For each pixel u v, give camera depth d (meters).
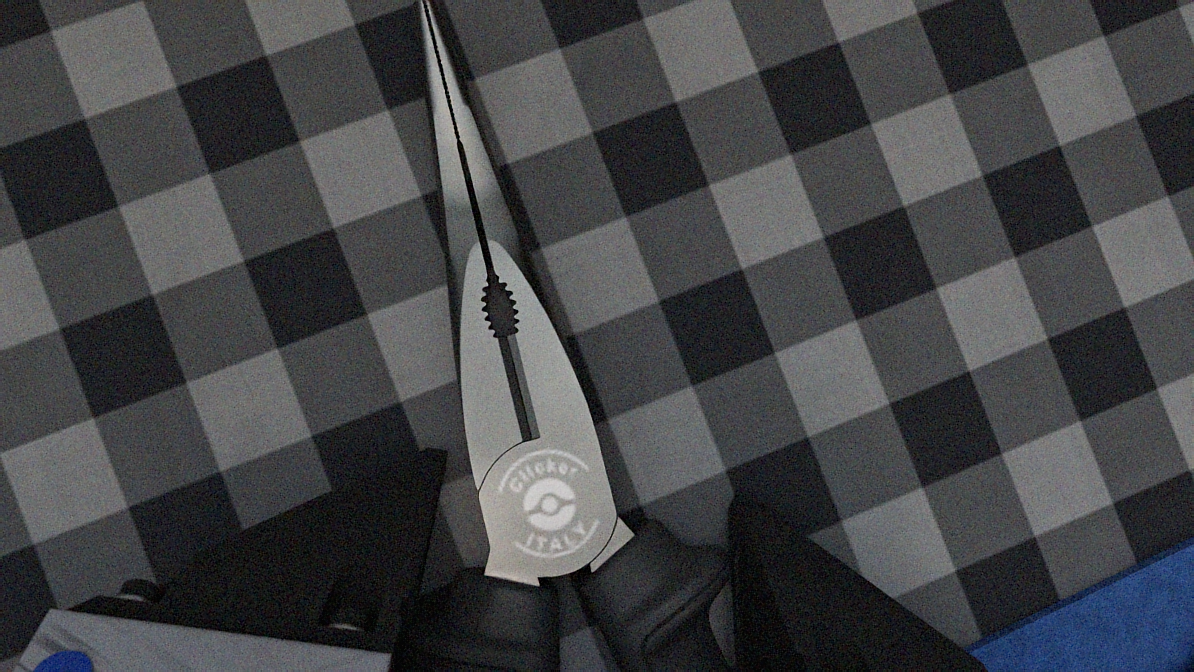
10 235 0.184
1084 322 0.201
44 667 0.107
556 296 0.192
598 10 0.195
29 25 0.186
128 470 0.183
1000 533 0.197
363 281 0.189
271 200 0.188
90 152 0.186
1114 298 0.202
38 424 0.183
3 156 0.184
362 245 0.189
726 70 0.197
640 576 0.170
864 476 0.195
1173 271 0.203
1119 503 0.199
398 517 0.152
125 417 0.184
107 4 0.187
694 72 0.196
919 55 0.201
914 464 0.196
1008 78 0.202
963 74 0.201
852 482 0.195
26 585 0.181
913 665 0.140
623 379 0.192
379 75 0.191
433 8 0.179
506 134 0.193
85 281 0.184
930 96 0.200
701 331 0.194
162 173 0.187
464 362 0.177
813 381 0.195
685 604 0.168
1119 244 0.202
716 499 0.193
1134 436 0.200
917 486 0.196
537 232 0.192
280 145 0.189
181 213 0.187
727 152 0.196
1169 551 0.198
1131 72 0.204
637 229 0.194
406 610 0.135
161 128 0.187
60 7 0.187
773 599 0.152
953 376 0.198
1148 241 0.203
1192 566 0.197
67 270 0.184
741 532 0.176
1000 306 0.199
